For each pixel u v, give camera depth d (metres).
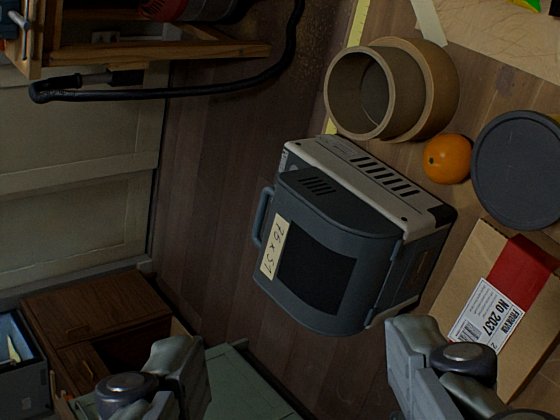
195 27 2.051
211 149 2.399
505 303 0.486
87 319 2.506
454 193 0.575
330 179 0.566
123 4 2.181
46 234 2.543
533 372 0.503
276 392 2.209
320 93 1.878
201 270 2.633
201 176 2.491
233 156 2.293
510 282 0.479
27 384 2.277
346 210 0.520
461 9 0.527
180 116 2.536
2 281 2.482
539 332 0.464
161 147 2.703
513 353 0.487
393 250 0.522
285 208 0.543
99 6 2.067
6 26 1.410
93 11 2.018
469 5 0.519
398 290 0.576
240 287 2.422
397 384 0.140
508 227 0.444
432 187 0.594
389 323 0.146
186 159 2.559
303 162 0.598
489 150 0.446
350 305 0.537
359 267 0.514
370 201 0.544
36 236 2.510
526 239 0.483
